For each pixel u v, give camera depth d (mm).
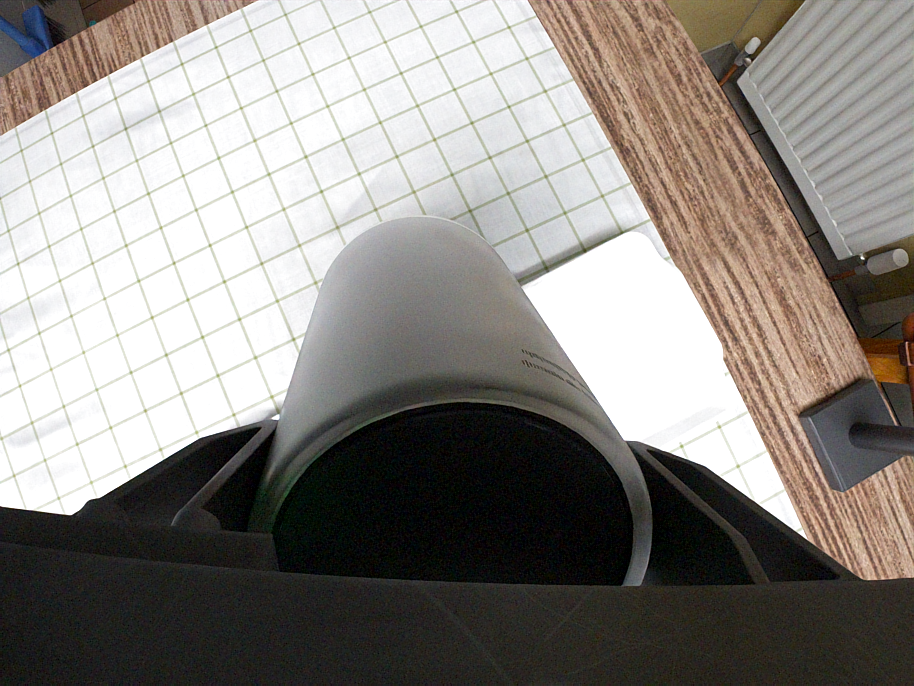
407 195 365
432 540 78
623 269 347
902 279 1065
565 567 83
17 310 364
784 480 339
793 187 1261
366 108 373
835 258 1229
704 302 353
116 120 378
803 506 337
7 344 361
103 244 367
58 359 359
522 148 367
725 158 363
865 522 334
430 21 379
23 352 360
